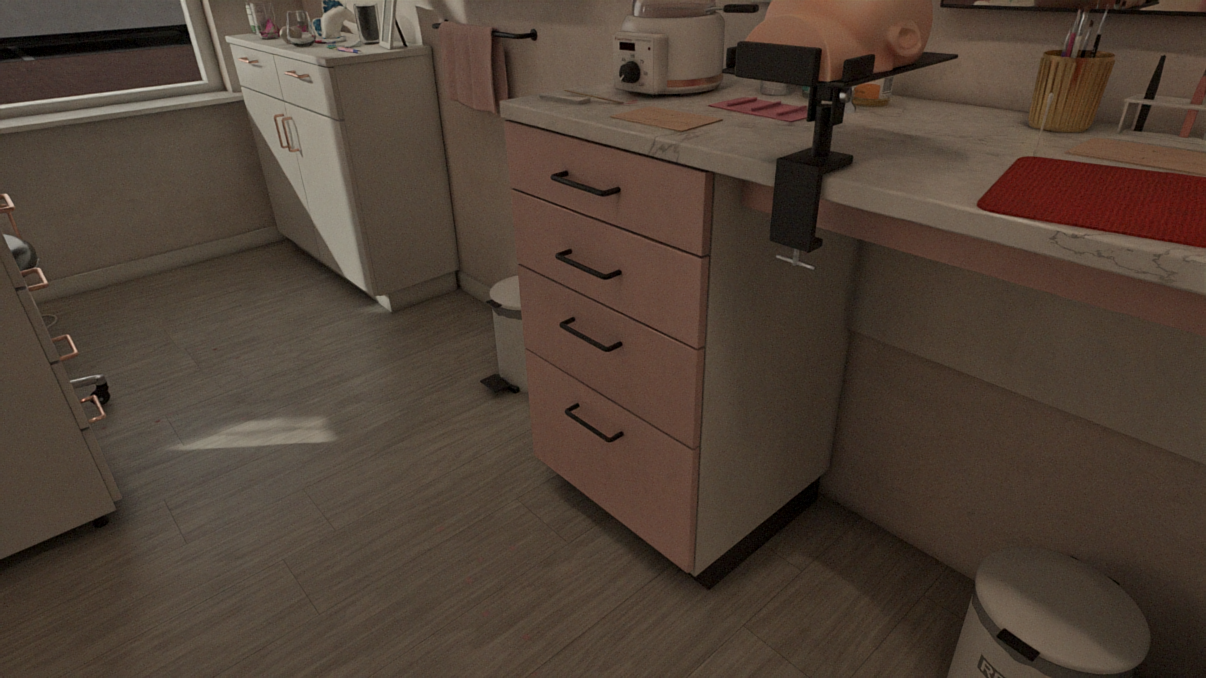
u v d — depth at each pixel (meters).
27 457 1.464
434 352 2.274
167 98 2.788
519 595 1.420
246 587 1.459
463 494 1.684
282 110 2.510
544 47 1.869
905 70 0.773
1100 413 1.123
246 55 2.598
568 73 1.832
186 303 2.639
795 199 0.854
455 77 2.120
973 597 1.101
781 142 0.964
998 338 1.203
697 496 1.258
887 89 1.123
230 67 2.833
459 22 2.124
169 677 1.286
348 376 2.161
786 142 0.963
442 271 2.601
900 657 1.279
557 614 1.378
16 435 1.439
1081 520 1.225
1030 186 0.762
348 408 2.011
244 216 3.056
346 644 1.333
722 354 1.148
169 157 2.798
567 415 1.394
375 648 1.324
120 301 2.669
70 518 1.558
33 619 1.408
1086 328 1.097
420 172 2.408
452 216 2.550
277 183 2.835
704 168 0.961
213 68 2.879
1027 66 1.059
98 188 2.681
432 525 1.597
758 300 1.166
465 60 2.041
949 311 1.252
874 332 1.379
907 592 1.403
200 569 1.506
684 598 1.403
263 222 3.117
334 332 2.410
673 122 1.073
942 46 1.138
